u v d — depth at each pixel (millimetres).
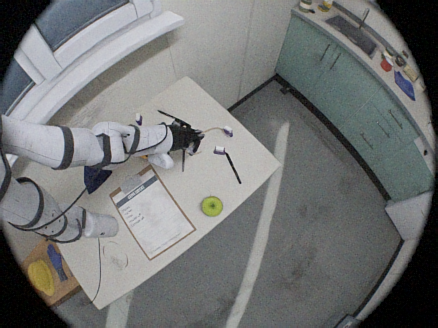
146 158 770
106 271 637
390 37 859
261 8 863
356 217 1384
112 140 375
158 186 761
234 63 1169
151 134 463
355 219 1379
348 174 1522
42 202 232
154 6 510
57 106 446
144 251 673
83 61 488
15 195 150
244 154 809
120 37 518
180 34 709
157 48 691
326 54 1102
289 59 1431
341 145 1619
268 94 1795
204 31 781
